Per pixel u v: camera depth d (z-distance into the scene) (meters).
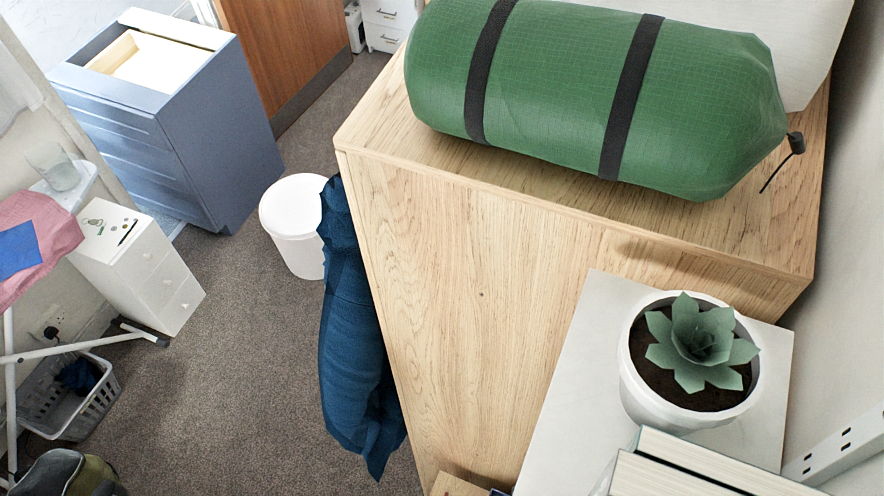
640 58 0.564
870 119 0.646
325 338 1.154
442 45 0.624
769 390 0.591
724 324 0.515
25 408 2.473
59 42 3.417
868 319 0.502
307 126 3.579
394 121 0.760
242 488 2.382
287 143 3.501
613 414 0.582
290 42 3.287
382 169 0.757
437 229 0.813
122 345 2.769
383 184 0.782
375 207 0.832
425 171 0.722
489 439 1.413
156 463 2.450
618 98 0.567
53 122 2.268
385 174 0.763
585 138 0.599
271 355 2.715
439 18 0.628
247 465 2.433
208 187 2.817
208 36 2.671
